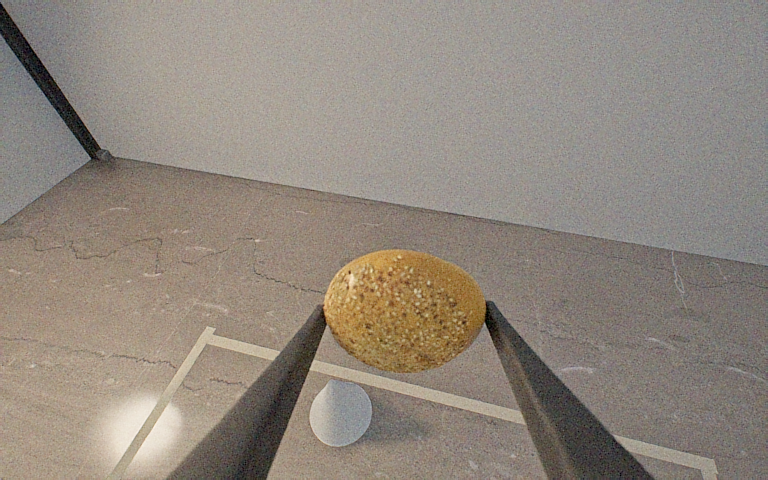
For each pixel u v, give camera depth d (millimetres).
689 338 481
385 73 493
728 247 555
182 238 608
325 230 619
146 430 408
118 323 500
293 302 522
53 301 525
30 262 575
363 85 513
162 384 443
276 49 507
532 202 586
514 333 142
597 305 516
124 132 708
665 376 447
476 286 158
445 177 593
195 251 588
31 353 472
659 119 448
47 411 423
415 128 542
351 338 156
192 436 404
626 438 400
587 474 82
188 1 489
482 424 411
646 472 82
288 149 634
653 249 586
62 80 650
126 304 521
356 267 153
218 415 419
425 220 634
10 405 428
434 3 419
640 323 496
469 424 411
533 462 385
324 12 456
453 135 535
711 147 457
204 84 580
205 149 685
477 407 423
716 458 387
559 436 93
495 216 626
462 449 394
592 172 522
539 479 375
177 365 460
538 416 103
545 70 441
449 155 561
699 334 484
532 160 532
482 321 163
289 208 657
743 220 517
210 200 673
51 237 611
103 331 492
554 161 524
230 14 488
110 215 647
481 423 412
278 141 627
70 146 719
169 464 386
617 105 449
